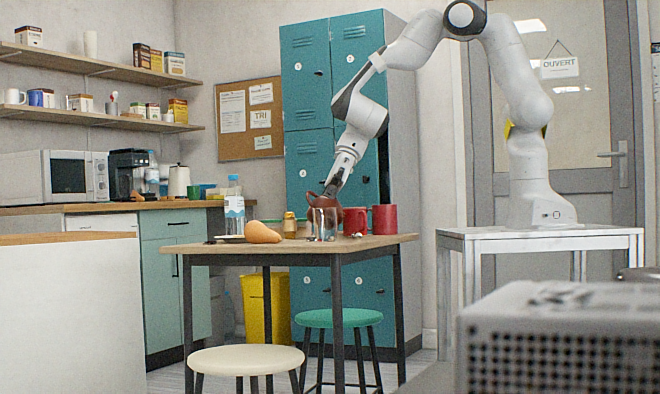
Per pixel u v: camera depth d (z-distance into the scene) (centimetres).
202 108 482.3
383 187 413.0
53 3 395.0
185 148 492.9
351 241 198.0
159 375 373.8
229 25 464.7
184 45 485.4
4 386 222.1
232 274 473.4
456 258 399.0
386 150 409.8
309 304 394.8
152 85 466.6
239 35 461.4
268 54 451.3
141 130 461.5
